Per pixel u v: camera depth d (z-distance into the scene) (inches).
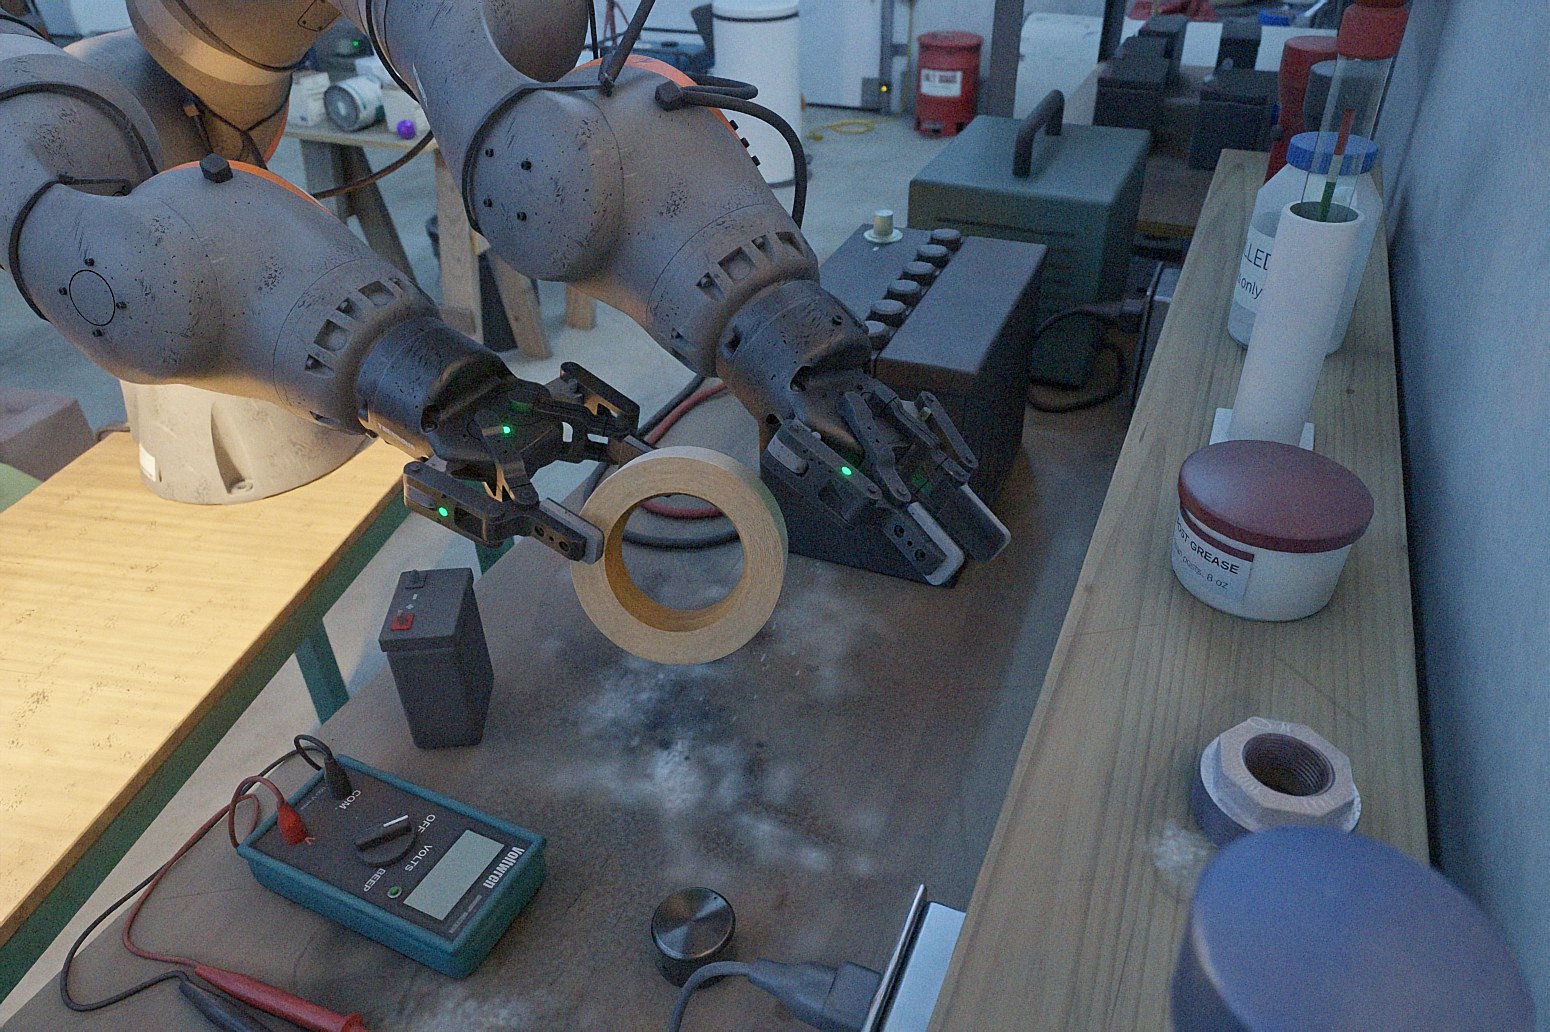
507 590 34.03
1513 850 16.52
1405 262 40.47
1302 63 33.24
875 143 197.80
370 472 47.21
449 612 26.91
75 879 31.23
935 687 30.12
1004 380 34.32
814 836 25.98
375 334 23.27
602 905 24.49
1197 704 19.30
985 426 32.75
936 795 26.96
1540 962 14.64
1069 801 17.54
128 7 34.15
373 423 23.41
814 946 23.55
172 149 38.88
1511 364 22.83
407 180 184.16
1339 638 20.69
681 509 37.01
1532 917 15.24
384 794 25.63
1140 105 59.78
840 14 207.80
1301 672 19.94
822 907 24.35
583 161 21.44
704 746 28.42
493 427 22.66
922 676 30.50
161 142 38.55
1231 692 19.54
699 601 33.42
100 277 22.07
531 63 25.90
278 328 22.89
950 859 25.37
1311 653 20.36
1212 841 16.85
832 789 27.17
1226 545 20.47
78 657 37.51
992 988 14.88
